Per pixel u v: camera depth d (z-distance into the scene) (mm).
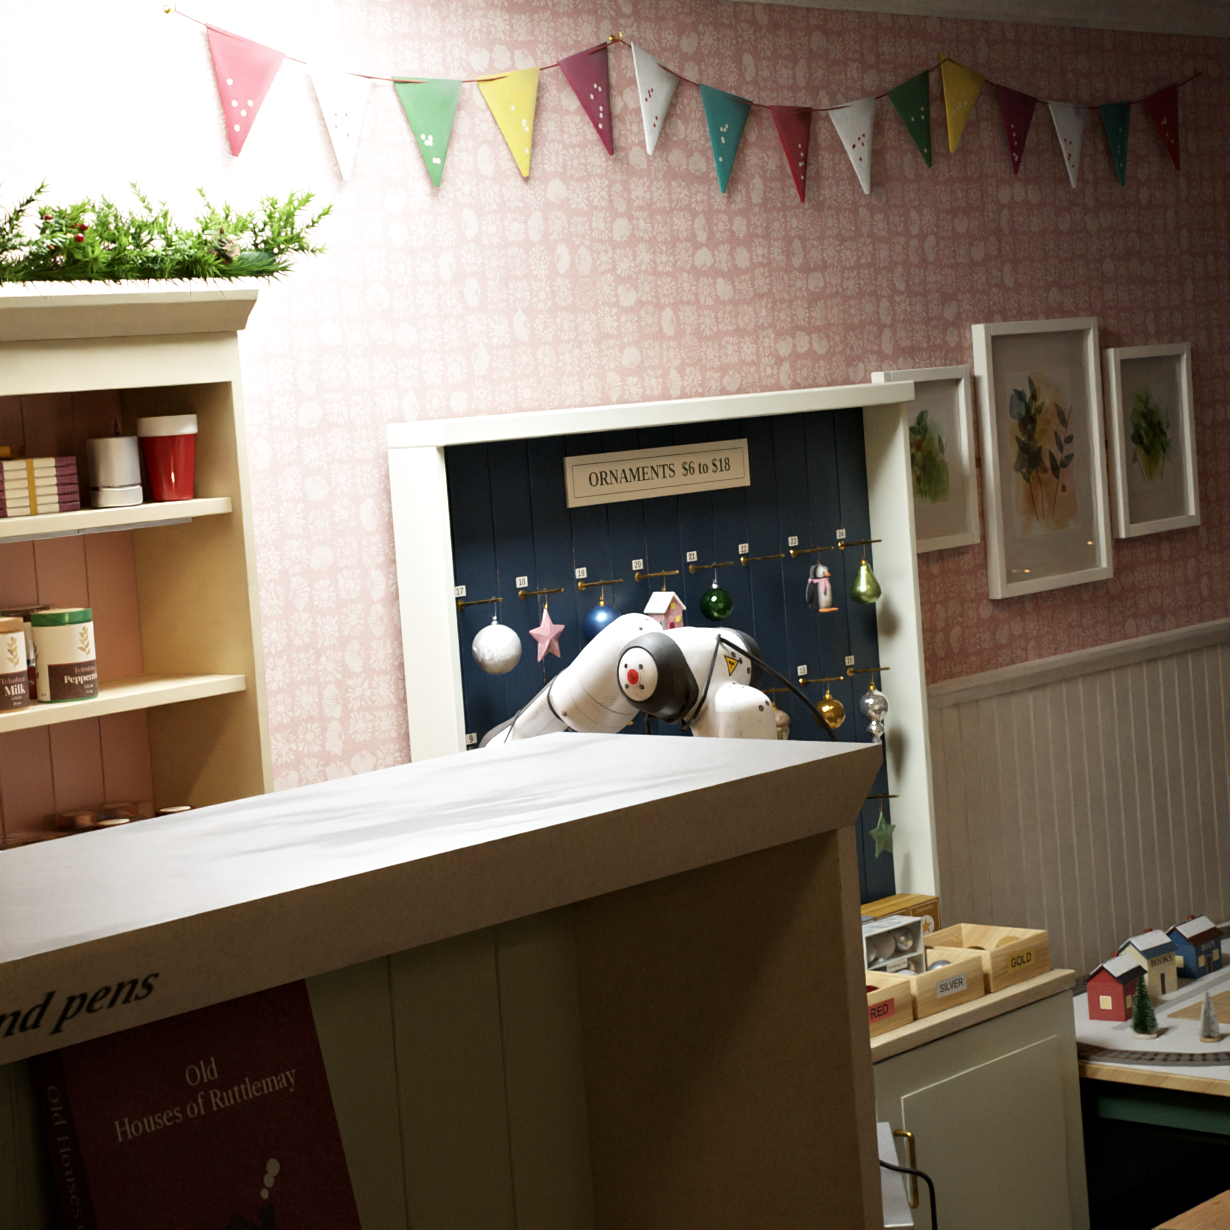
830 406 5199
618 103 5007
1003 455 5876
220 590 4032
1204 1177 6181
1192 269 6488
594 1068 1702
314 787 1555
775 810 1503
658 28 5092
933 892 5453
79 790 4065
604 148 4976
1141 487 6281
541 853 1356
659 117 5045
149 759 4161
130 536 4142
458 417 4689
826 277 5455
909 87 5636
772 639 5234
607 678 3771
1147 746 6300
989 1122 5068
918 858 5468
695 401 4909
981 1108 5051
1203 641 6475
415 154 4626
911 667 5438
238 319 3970
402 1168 1593
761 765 1510
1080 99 6144
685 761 1547
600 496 4871
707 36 5196
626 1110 1688
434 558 4477
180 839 1403
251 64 4336
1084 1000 5827
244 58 4327
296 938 1246
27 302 3671
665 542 5009
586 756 1598
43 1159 1409
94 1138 1386
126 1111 1403
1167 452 6367
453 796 1480
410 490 4499
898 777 5482
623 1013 1682
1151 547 6335
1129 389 6251
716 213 5207
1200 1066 5243
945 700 5708
